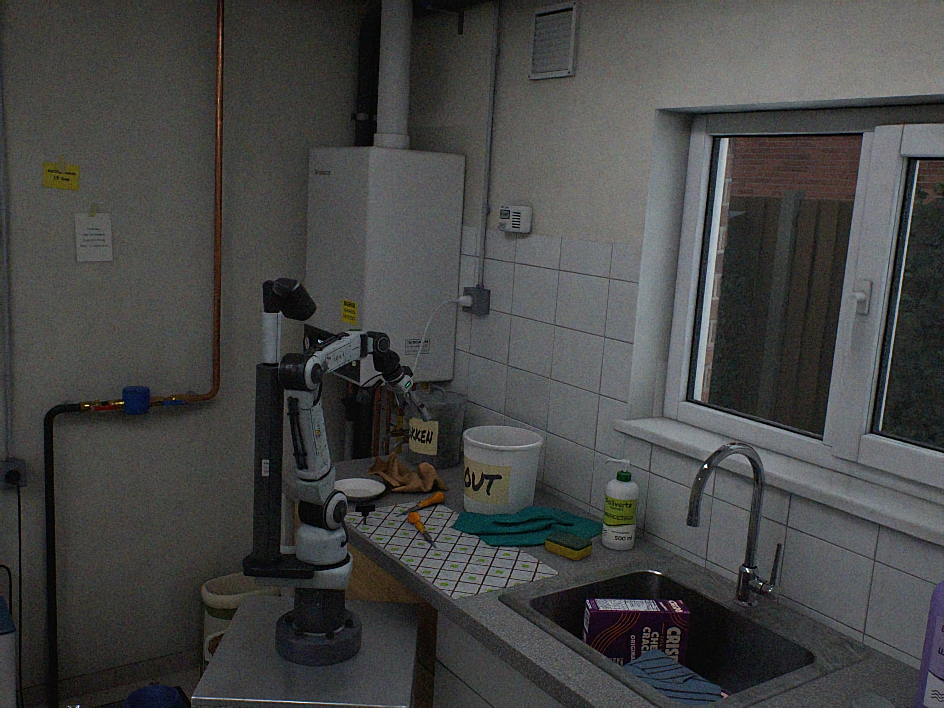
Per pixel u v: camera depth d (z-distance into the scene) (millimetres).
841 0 1783
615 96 2308
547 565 2072
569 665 1636
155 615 3159
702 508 2140
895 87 1701
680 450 2160
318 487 1725
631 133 2269
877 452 1880
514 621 1792
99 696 3059
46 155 2714
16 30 2613
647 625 1895
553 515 2307
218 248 2983
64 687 3019
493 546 2161
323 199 2943
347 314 2843
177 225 2965
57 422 2865
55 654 2918
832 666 1682
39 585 2923
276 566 1742
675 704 1526
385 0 2835
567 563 2090
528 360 2657
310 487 1727
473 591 1912
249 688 1671
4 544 2841
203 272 3040
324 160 2923
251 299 3151
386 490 2514
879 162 1844
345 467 2694
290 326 3250
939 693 1506
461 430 2767
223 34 2874
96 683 3078
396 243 2769
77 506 2946
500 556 2104
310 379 1649
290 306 1697
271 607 1992
